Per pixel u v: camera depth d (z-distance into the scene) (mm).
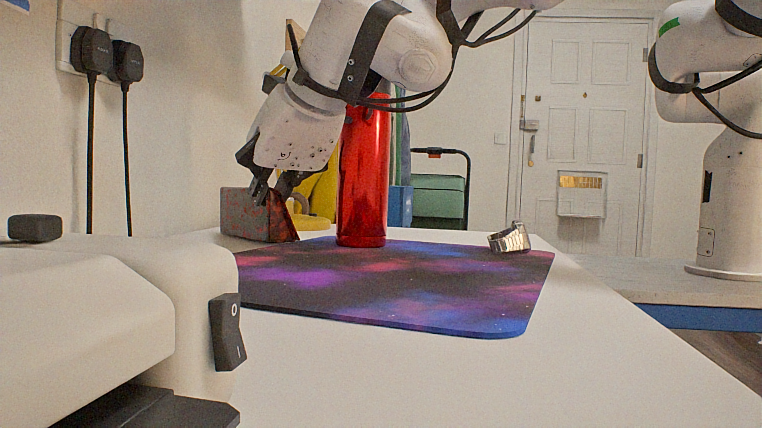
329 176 1483
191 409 147
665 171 3869
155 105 846
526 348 317
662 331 362
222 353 180
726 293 638
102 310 133
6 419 98
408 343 319
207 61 1010
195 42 960
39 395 106
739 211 743
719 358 2773
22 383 102
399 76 590
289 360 281
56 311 122
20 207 588
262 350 296
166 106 878
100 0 700
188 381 170
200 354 176
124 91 728
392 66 583
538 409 230
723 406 235
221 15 1055
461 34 602
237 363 185
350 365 278
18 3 564
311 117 646
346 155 713
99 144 717
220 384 192
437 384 255
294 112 634
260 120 660
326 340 319
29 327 111
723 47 672
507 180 4041
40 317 116
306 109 628
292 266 552
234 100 1138
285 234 749
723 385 261
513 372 275
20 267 134
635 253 3943
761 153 731
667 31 701
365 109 701
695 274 779
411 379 261
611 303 448
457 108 4065
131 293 148
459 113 4065
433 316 368
